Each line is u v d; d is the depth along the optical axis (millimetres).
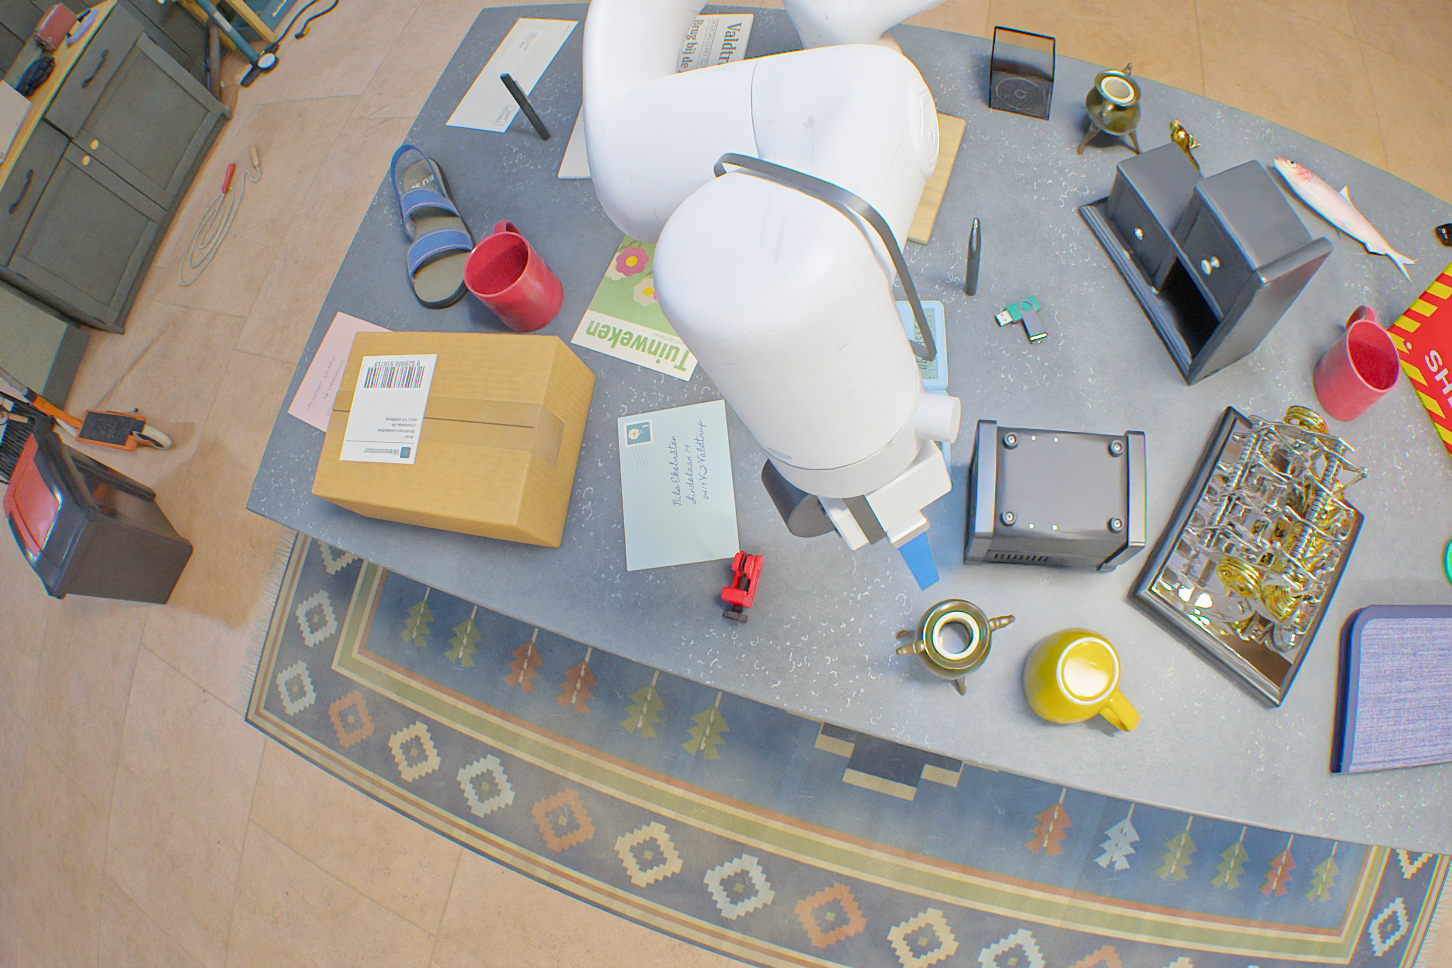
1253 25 1609
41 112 1682
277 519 993
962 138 883
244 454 2037
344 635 1813
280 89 2451
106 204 2092
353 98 2301
